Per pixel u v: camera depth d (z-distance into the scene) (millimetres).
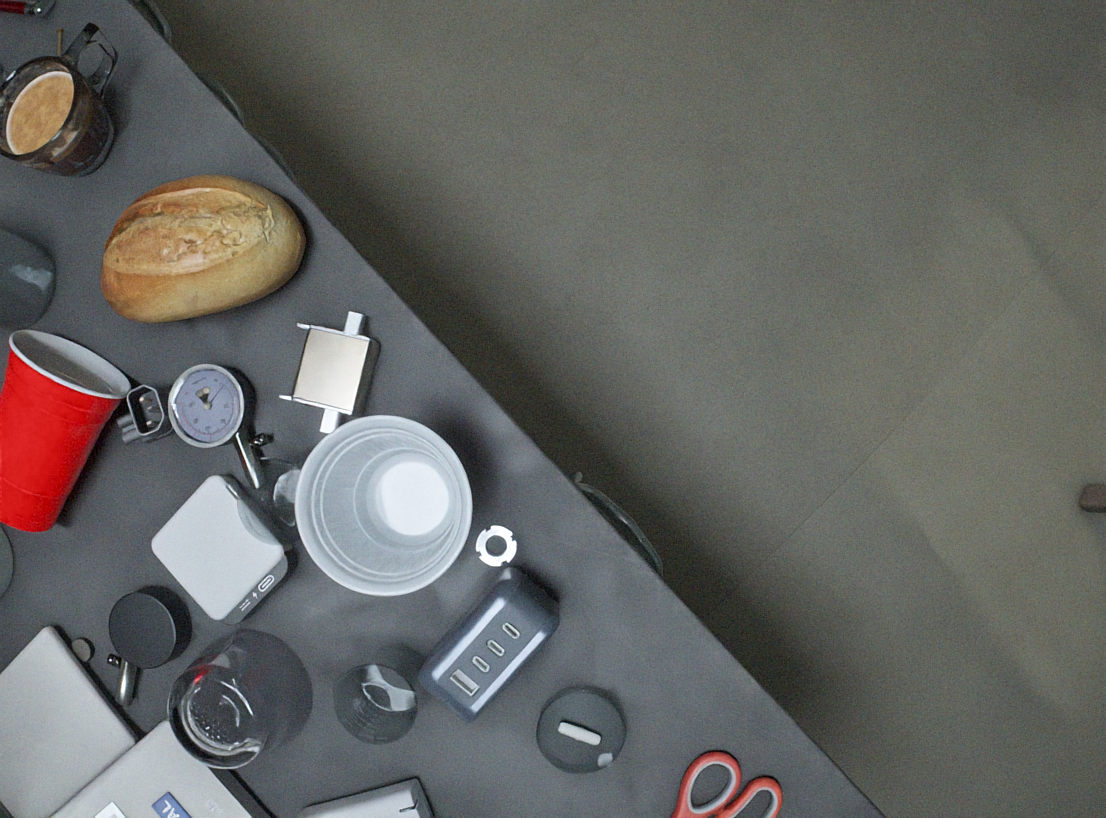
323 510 514
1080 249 1498
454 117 1499
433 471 606
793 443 1483
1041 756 1465
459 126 1499
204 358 613
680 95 1503
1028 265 1496
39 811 578
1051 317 1493
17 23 622
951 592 1475
